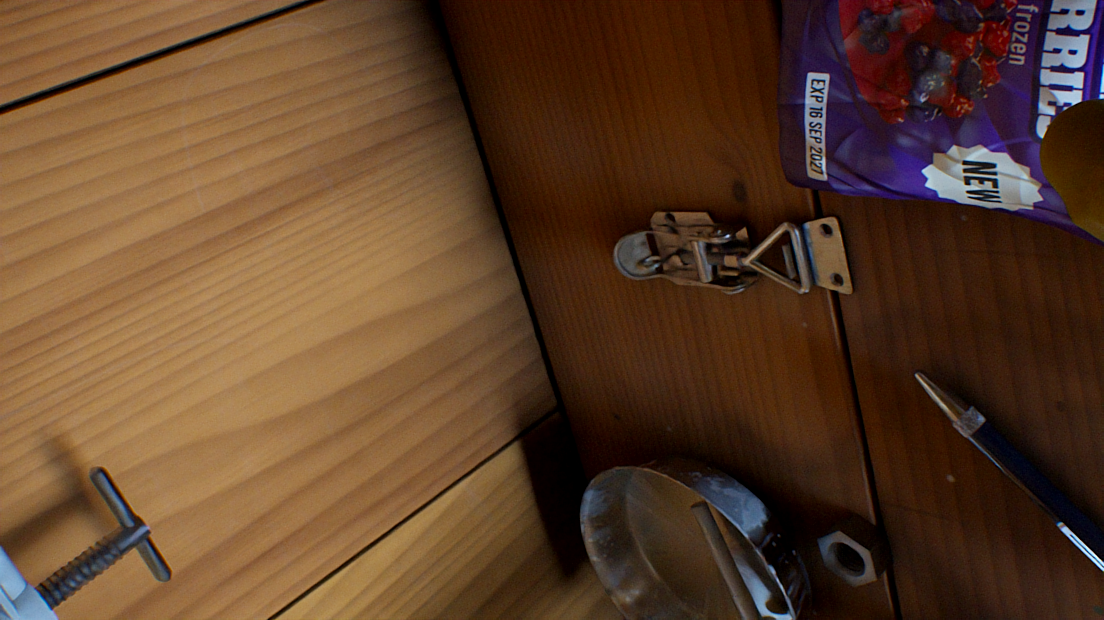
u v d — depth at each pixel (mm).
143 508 516
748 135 493
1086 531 453
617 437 667
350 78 572
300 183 557
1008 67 348
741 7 464
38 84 468
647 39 507
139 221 503
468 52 598
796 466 570
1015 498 483
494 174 632
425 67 603
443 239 623
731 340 560
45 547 487
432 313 622
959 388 477
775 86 471
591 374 656
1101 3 326
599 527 665
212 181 525
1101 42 327
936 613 549
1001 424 470
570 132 572
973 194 388
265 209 545
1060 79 339
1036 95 348
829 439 545
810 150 420
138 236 503
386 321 601
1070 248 413
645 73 518
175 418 523
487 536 667
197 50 514
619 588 675
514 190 626
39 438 481
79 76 479
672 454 637
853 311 498
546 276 642
